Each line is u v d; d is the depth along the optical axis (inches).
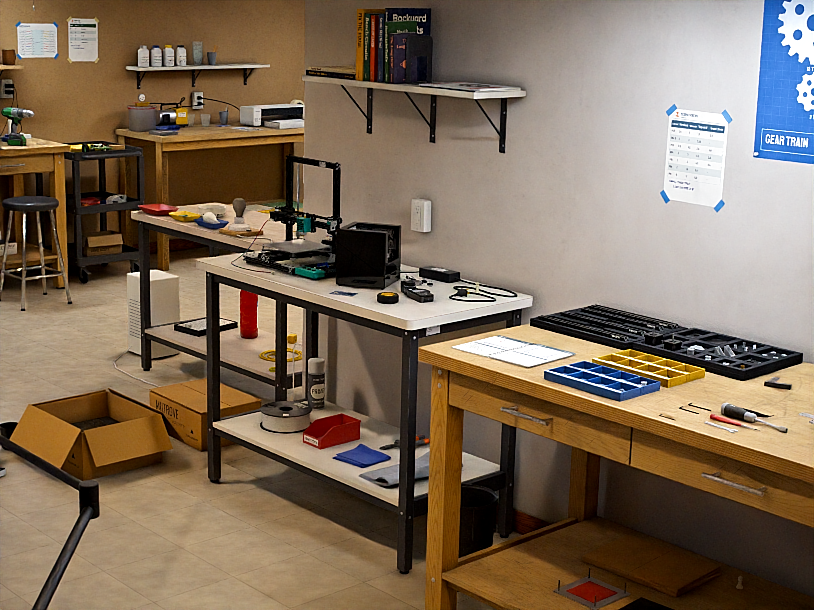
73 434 207.20
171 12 372.88
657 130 166.37
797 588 160.50
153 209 263.21
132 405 222.25
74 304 321.42
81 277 343.23
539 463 188.87
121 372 267.05
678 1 161.51
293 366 231.76
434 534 160.85
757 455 124.41
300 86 407.56
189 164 386.08
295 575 177.72
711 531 168.67
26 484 206.89
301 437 201.33
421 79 192.00
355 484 183.41
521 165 183.69
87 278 342.38
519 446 191.29
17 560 179.87
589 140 174.44
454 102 191.40
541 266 183.54
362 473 186.46
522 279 186.45
